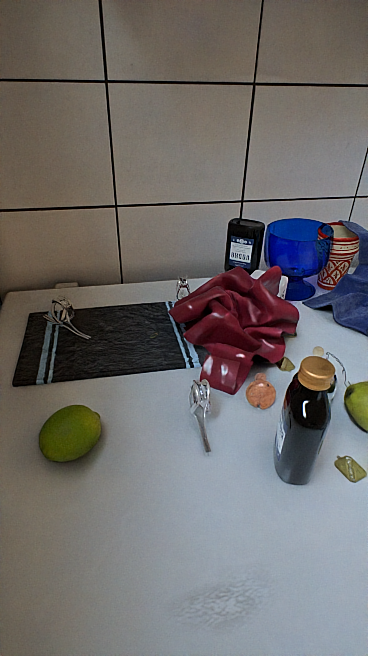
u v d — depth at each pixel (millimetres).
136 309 688
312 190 792
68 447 398
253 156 732
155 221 766
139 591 326
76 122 646
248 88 667
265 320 581
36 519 375
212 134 697
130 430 468
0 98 608
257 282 583
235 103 676
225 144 710
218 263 845
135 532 366
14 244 738
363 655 293
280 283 656
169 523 374
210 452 437
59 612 312
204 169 728
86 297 727
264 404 492
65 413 413
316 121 719
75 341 606
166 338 617
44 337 613
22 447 444
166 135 683
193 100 661
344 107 715
